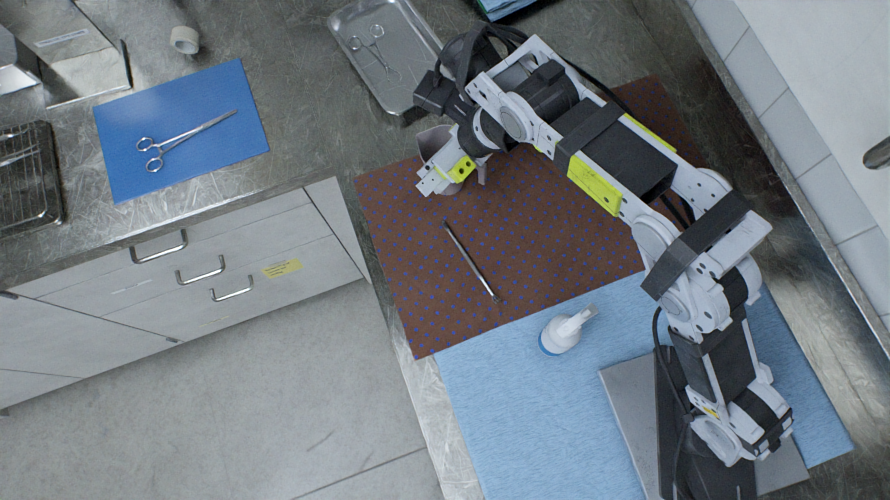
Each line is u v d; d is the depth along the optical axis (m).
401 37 1.020
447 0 1.043
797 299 0.863
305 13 1.042
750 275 0.508
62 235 0.922
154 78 1.007
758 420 0.620
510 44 0.626
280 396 1.713
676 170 0.508
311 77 1.001
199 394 1.720
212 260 1.206
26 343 1.255
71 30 0.958
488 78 0.564
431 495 1.621
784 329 0.850
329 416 1.692
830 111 0.303
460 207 0.919
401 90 0.987
